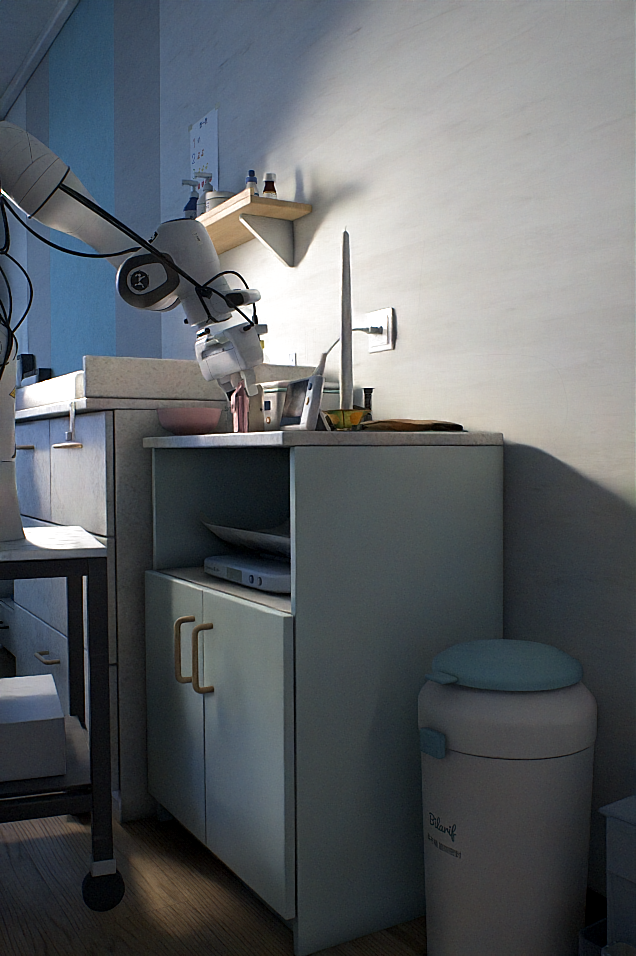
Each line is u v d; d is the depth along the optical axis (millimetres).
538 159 1458
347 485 1358
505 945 1192
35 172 1462
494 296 1558
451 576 1467
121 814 1834
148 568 1850
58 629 2153
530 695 1191
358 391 1937
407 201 1768
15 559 1406
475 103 1587
